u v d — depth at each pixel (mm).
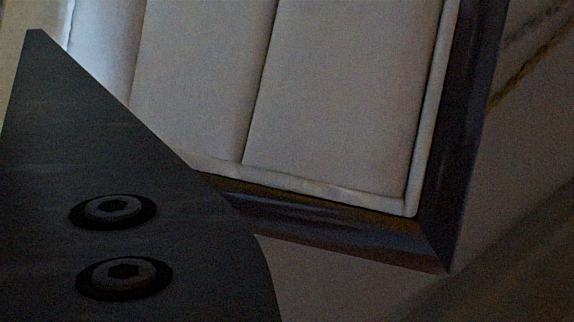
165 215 94
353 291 308
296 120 168
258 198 170
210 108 168
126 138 110
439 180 169
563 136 322
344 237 170
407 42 166
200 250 89
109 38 164
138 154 106
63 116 115
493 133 313
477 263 396
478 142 168
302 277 301
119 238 91
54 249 90
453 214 169
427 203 169
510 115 313
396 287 313
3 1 123
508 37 306
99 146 108
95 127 112
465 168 168
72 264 87
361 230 170
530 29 306
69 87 123
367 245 170
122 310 81
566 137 322
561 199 400
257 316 80
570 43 315
